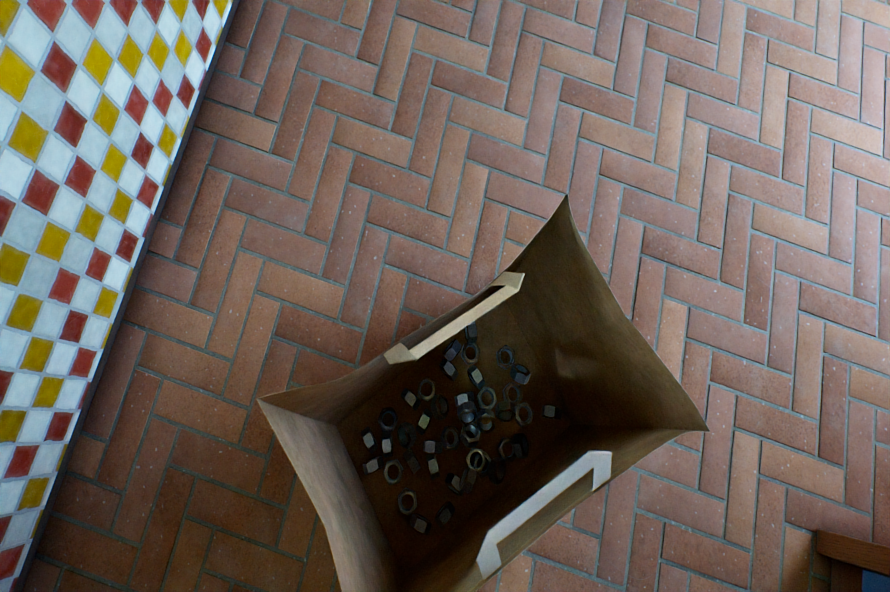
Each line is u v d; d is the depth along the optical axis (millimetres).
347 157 839
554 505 438
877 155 903
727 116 900
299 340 772
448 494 736
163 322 765
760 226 857
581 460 344
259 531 712
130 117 634
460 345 753
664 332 809
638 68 909
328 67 873
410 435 717
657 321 813
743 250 846
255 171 825
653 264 831
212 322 771
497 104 877
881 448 790
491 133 865
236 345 765
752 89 915
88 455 720
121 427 730
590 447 570
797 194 875
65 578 685
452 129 861
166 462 725
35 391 580
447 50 894
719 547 744
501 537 342
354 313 785
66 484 710
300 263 797
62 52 515
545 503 348
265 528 713
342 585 377
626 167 866
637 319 810
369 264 803
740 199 866
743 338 814
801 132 902
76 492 708
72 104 542
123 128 626
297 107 853
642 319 810
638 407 517
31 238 528
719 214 858
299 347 770
